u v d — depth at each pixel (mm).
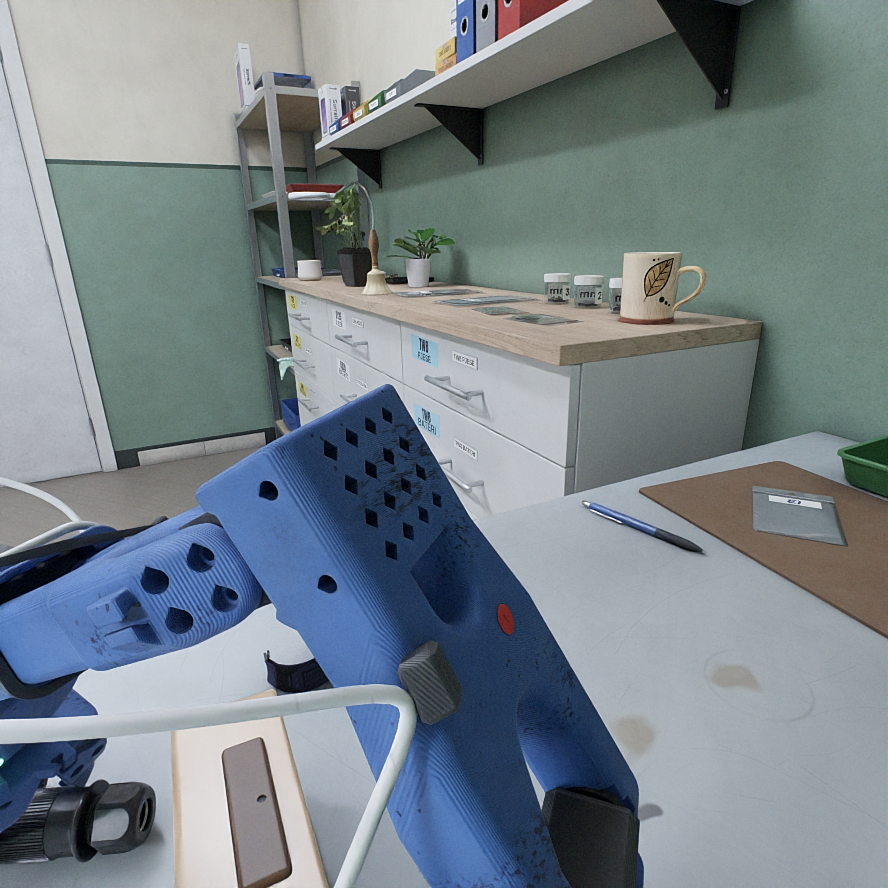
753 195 896
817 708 362
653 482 698
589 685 385
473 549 141
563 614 457
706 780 316
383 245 2288
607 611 460
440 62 1266
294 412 3206
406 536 124
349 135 1848
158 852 285
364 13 2067
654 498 648
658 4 847
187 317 2893
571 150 1240
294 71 2788
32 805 274
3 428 2680
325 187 2329
